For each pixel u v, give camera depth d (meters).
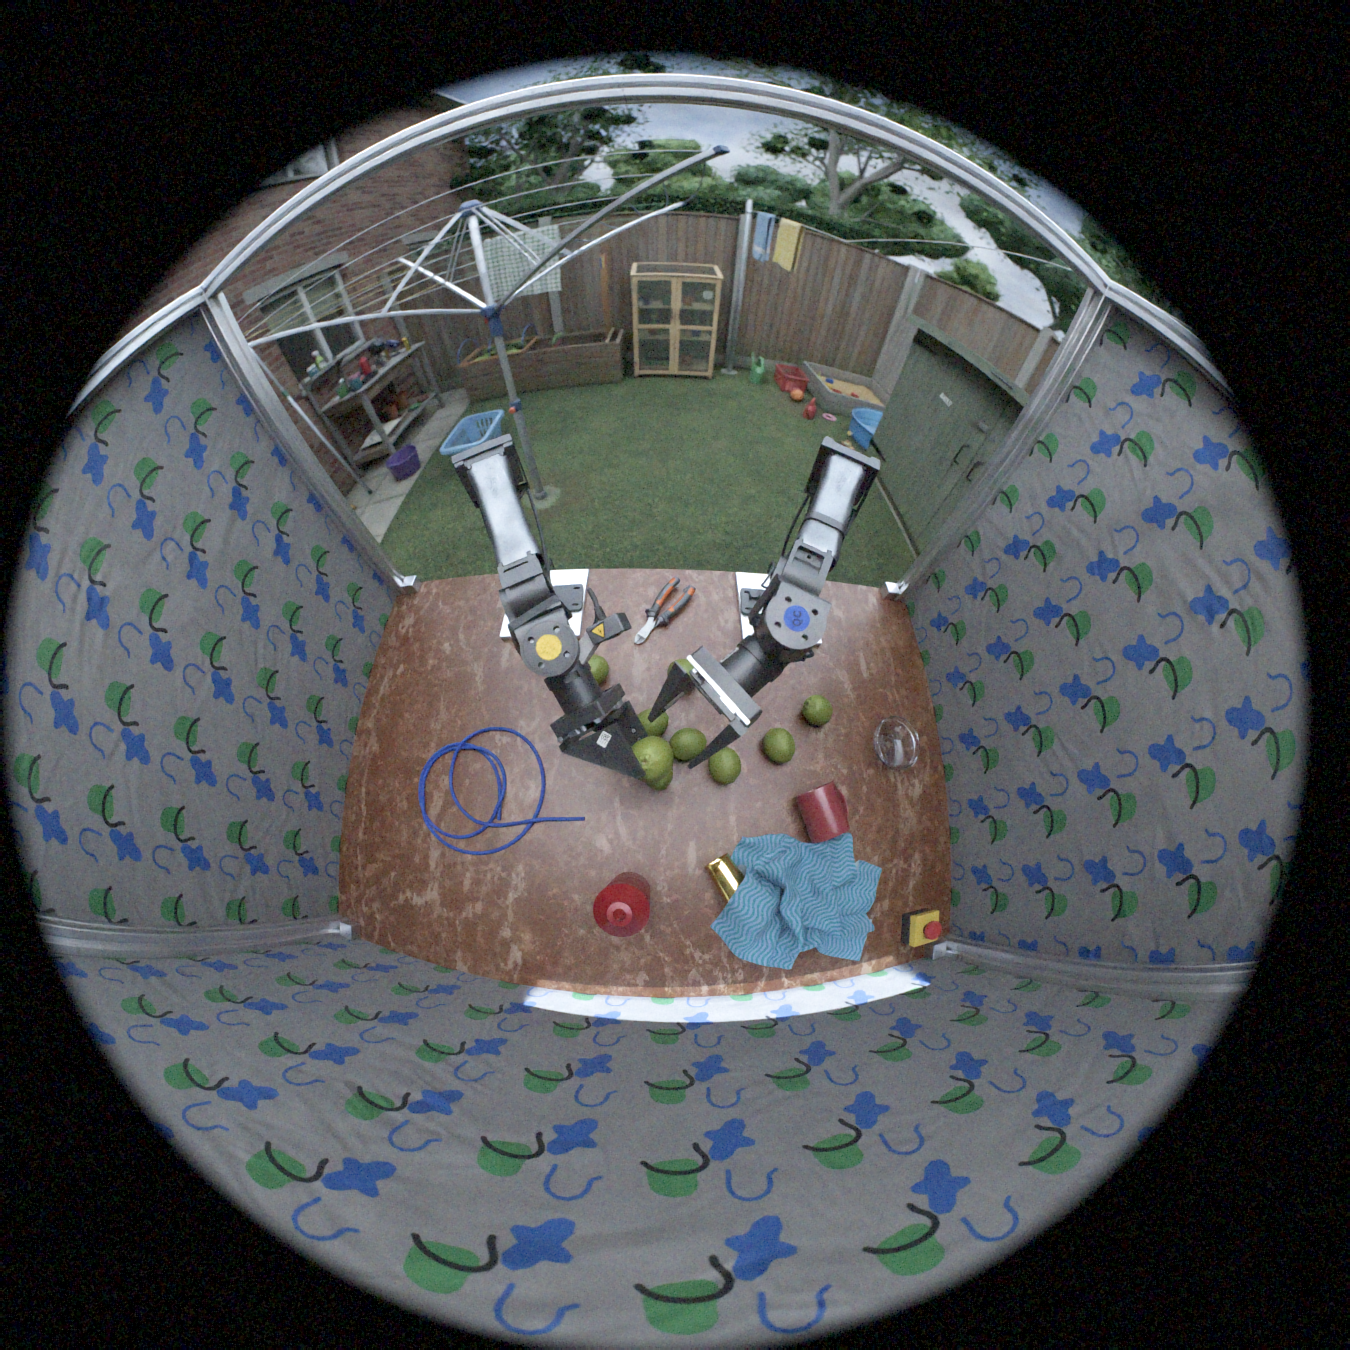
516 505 0.412
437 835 0.660
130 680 0.144
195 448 0.159
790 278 1.779
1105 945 0.183
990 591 0.545
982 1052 0.194
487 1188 0.093
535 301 2.079
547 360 2.371
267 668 0.454
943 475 1.466
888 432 1.865
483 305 0.872
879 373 2.536
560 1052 0.351
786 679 0.787
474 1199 0.076
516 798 0.698
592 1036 0.407
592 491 2.048
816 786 0.708
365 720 0.749
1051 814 0.380
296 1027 0.191
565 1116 0.217
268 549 0.409
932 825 0.670
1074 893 0.286
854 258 1.359
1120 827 0.226
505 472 0.406
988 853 0.525
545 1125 0.197
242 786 0.383
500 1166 0.124
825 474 0.406
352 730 0.725
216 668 0.328
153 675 0.191
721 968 0.588
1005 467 0.397
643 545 1.881
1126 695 0.239
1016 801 0.473
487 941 0.596
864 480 0.420
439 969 0.550
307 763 0.567
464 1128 0.162
